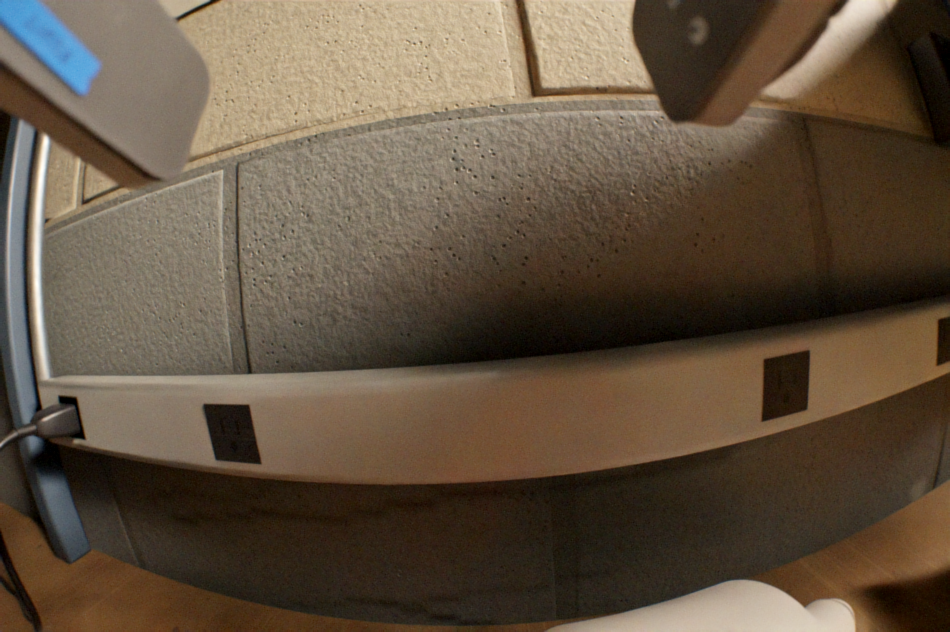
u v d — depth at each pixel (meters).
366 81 0.203
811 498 0.195
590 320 0.201
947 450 0.185
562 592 0.206
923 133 0.181
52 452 0.202
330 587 0.213
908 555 0.134
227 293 0.211
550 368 0.158
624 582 0.203
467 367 0.175
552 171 0.199
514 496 0.205
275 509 0.213
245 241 0.209
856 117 0.187
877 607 0.113
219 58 0.207
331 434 0.162
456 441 0.159
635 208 0.198
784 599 0.106
